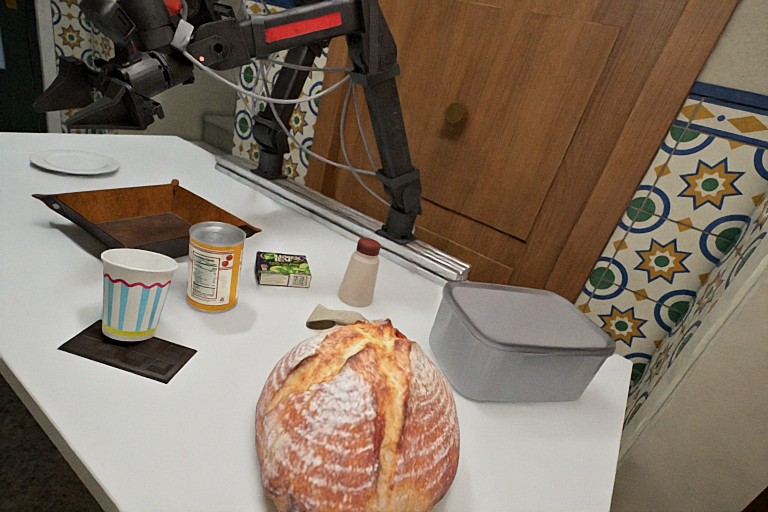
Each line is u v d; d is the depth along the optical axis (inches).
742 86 34.72
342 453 13.37
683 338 35.63
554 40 43.03
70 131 95.00
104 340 19.10
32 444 42.73
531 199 48.14
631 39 39.66
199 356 19.87
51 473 40.68
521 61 45.26
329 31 25.26
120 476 14.01
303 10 24.23
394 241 34.88
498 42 46.11
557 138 45.07
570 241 44.76
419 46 51.33
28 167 34.29
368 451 13.41
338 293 27.92
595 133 43.18
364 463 13.30
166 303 22.84
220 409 17.44
